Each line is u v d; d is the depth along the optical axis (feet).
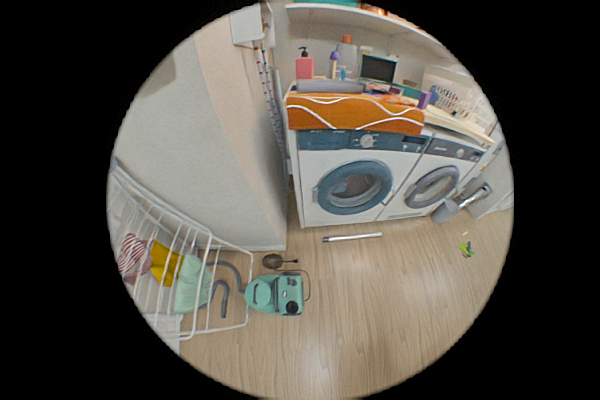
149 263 1.202
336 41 1.791
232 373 1.351
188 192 1.304
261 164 1.719
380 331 1.995
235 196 1.441
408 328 1.927
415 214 3.497
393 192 2.114
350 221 3.429
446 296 2.178
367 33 1.583
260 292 1.902
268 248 3.003
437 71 1.466
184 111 0.638
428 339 1.642
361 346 1.843
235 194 1.413
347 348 1.843
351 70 2.045
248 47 0.916
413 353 1.525
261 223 2.018
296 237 3.393
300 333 2.068
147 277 1.444
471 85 0.934
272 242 2.771
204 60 0.460
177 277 1.916
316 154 1.710
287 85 2.546
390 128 1.262
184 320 1.885
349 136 1.521
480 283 2.078
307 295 2.556
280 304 1.917
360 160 1.862
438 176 1.955
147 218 1.720
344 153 1.718
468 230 3.249
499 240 2.739
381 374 1.365
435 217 3.476
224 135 0.855
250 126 1.314
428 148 1.618
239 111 1.032
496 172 2.408
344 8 0.877
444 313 1.927
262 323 2.156
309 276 2.808
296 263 2.989
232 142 0.960
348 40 1.585
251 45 0.965
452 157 1.724
